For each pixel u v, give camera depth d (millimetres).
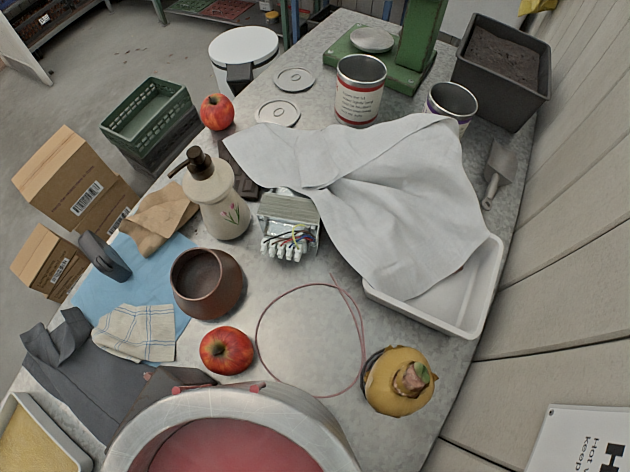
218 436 233
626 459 111
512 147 561
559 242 324
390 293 418
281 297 440
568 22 578
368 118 548
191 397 211
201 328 420
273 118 577
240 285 420
